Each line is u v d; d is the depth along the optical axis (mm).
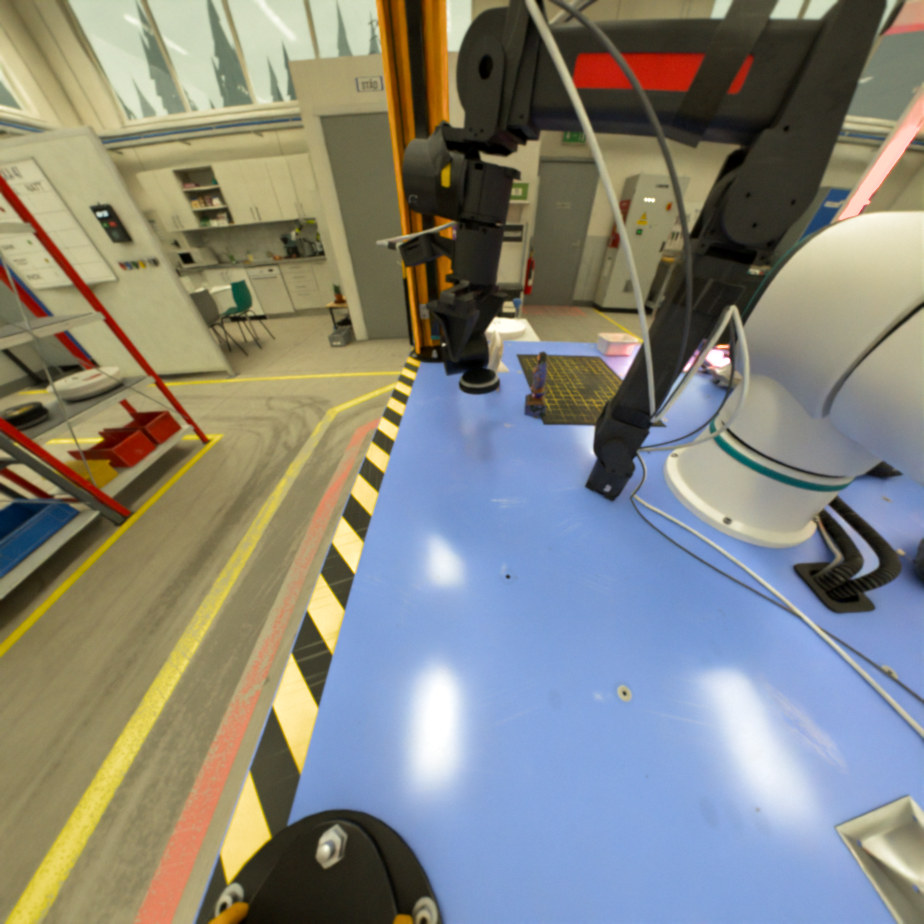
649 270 4281
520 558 370
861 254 223
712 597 322
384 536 397
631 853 181
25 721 784
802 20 132
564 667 275
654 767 216
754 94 155
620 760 220
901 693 240
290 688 260
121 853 604
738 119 164
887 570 295
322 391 2523
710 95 161
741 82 154
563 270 4672
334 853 169
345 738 234
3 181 923
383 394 2442
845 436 268
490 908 165
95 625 1017
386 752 227
